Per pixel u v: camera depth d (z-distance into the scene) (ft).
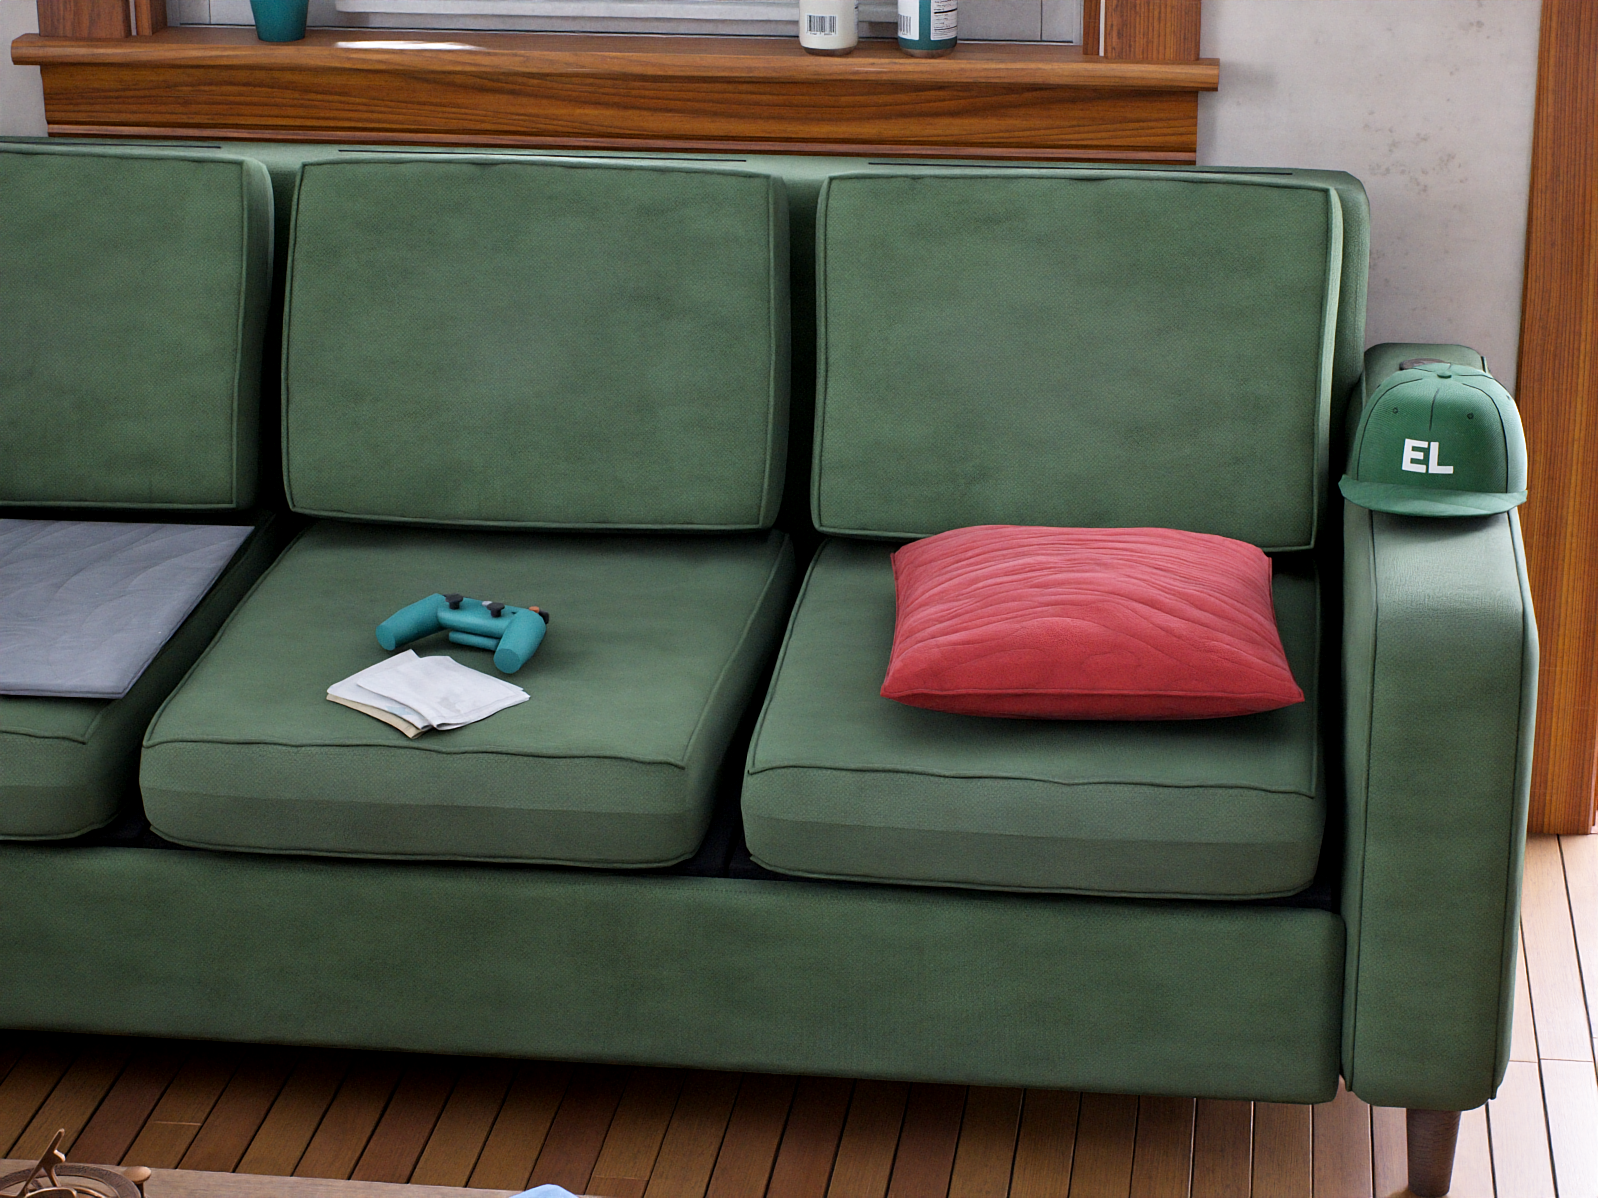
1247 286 11.697
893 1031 10.746
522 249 12.020
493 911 10.791
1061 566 10.815
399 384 12.094
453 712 10.722
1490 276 12.745
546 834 10.641
